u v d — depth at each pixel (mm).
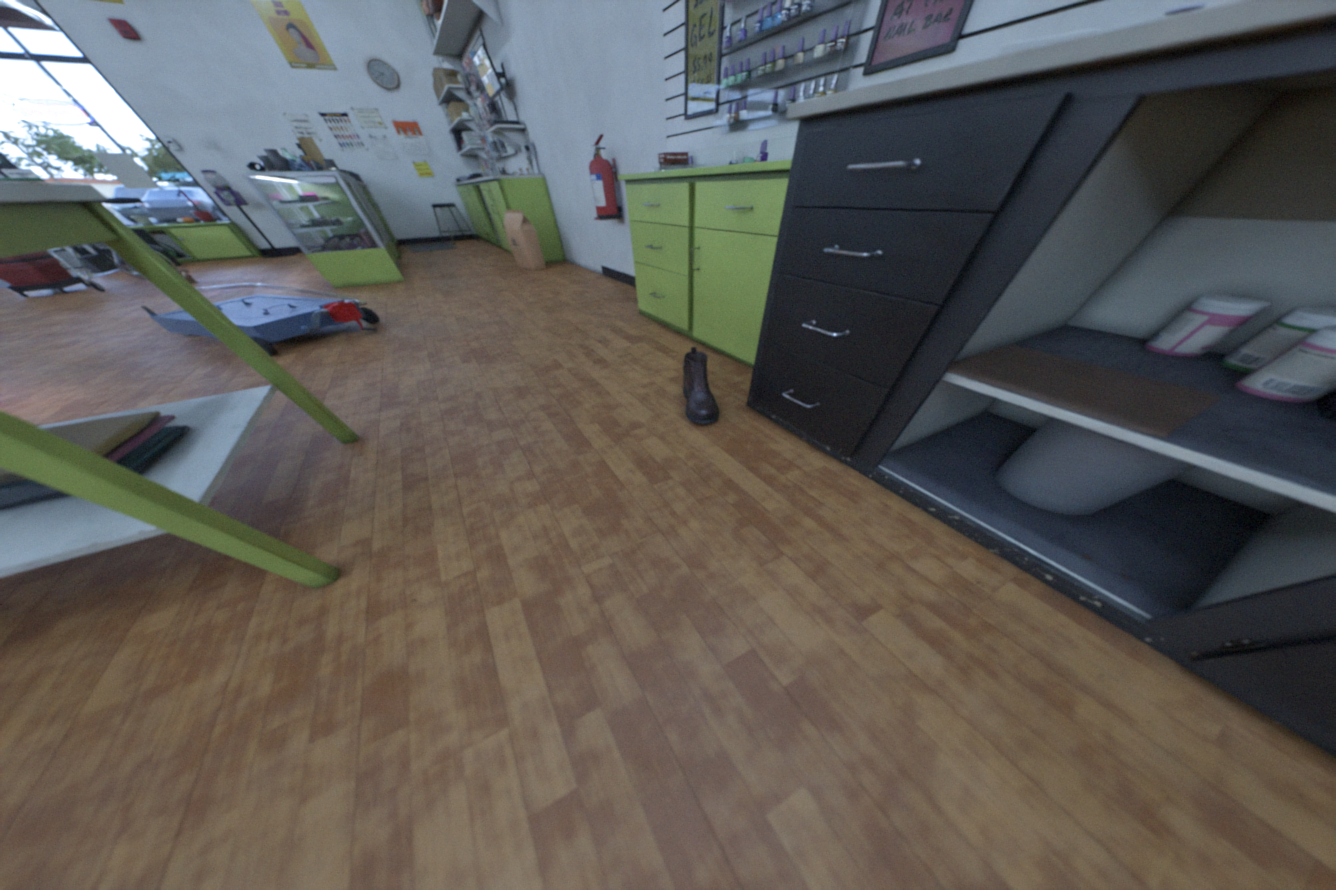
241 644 635
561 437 1136
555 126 2703
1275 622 465
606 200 2329
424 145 4950
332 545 809
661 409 1261
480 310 2379
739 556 756
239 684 582
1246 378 596
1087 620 628
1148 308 770
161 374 1641
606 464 1019
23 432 390
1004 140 458
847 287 729
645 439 1115
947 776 470
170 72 3773
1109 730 504
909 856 415
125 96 3754
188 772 494
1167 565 666
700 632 630
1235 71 332
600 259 3133
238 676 592
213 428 768
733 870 411
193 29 3669
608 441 1111
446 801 464
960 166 504
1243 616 486
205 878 416
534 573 736
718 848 424
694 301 1629
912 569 720
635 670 583
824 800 455
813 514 845
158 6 3512
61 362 1802
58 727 541
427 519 866
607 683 569
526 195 3372
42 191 546
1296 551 576
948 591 679
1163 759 478
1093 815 438
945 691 548
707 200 1273
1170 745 489
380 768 492
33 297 3114
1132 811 440
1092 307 837
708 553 764
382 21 4130
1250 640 490
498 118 3510
